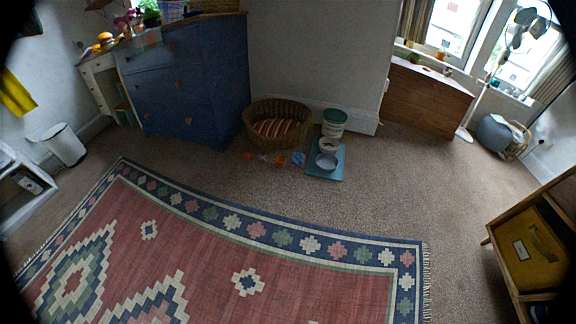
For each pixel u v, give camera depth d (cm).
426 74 98.4
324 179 91.5
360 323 42.5
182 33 56.1
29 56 47.0
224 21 66.1
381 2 60.8
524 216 35.6
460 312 36.9
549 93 69.8
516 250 34.8
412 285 50.0
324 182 90.1
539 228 28.7
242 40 88.2
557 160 71.4
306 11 76.2
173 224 68.1
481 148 122.3
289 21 82.7
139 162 94.5
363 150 108.1
